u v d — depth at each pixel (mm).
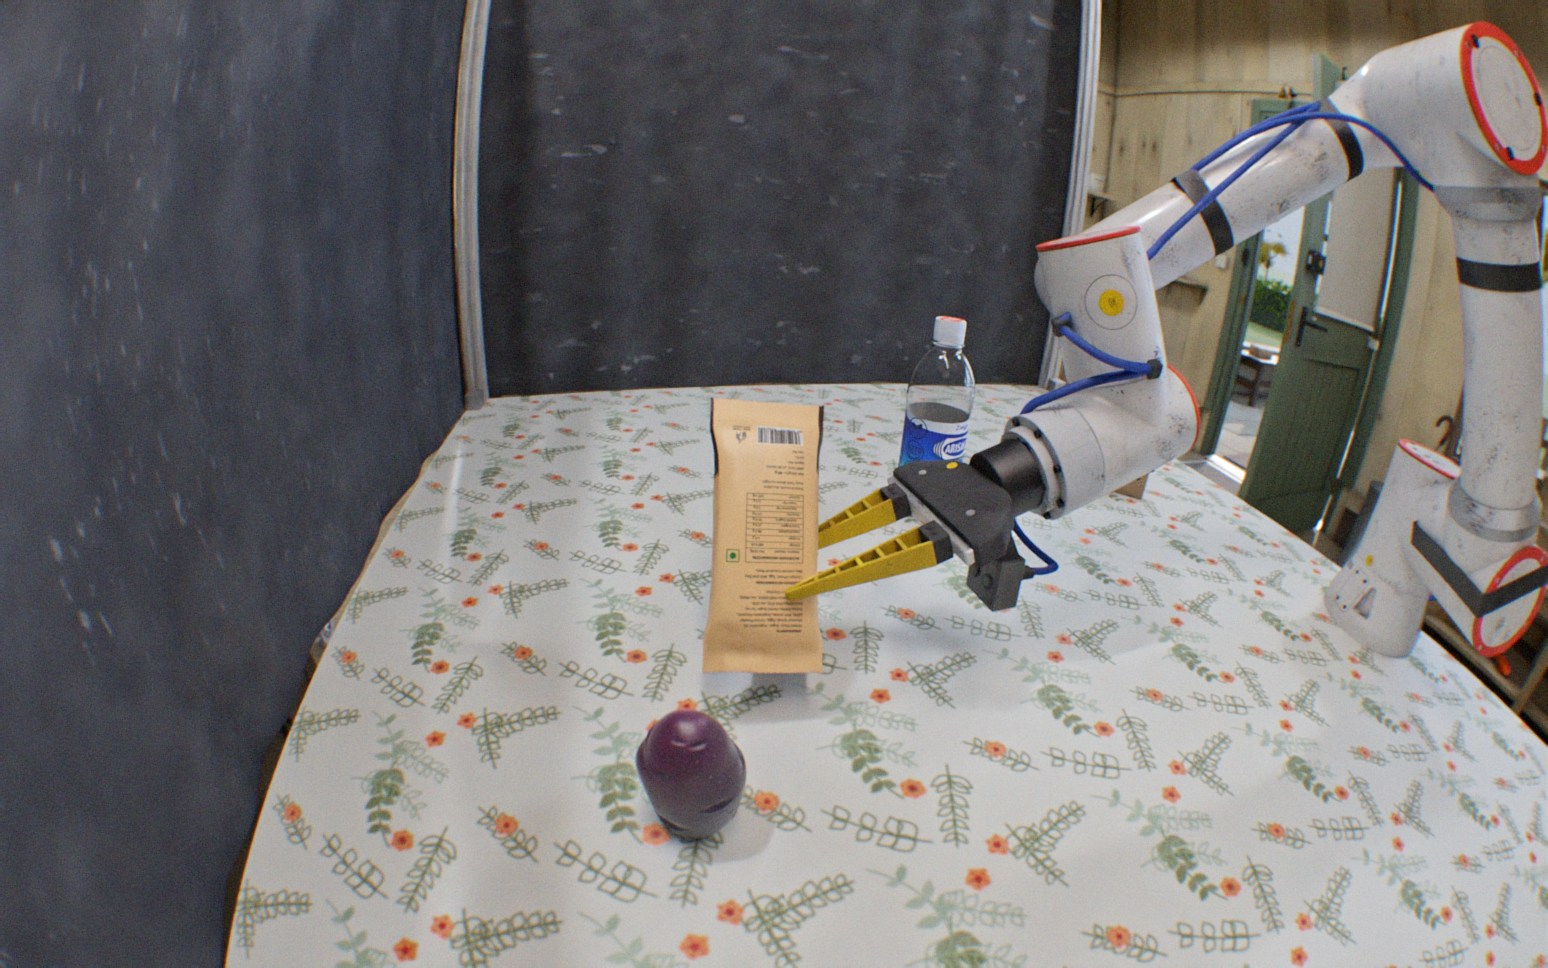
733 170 911
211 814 186
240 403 294
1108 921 254
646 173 879
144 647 165
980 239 1085
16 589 72
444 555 528
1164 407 386
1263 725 384
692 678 427
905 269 1075
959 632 497
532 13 691
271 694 294
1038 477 386
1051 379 1216
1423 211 1545
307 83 291
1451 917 162
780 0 795
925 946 250
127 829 108
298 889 200
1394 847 242
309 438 392
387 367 572
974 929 258
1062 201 1091
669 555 572
